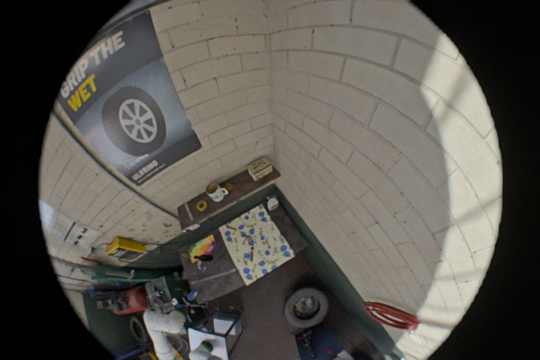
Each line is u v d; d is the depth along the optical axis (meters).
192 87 0.303
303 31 0.176
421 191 0.157
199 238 1.080
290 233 1.097
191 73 0.263
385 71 0.116
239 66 0.329
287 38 0.226
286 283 1.507
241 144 0.636
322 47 0.182
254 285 1.503
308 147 0.484
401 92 0.116
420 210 0.168
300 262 1.672
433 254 0.130
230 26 0.189
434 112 0.077
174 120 0.348
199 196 0.705
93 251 0.260
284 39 0.236
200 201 0.665
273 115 0.580
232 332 0.883
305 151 0.516
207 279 0.857
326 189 0.512
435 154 0.106
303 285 1.342
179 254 1.024
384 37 0.067
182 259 0.949
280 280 1.538
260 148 0.737
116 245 0.396
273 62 0.347
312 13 0.115
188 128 0.407
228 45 0.246
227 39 0.226
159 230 0.694
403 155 0.176
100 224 0.301
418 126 0.119
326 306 1.050
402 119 0.144
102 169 0.217
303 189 0.707
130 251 0.504
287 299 1.170
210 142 0.520
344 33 0.117
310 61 0.239
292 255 0.983
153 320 0.237
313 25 0.144
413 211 0.187
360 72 0.161
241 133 0.583
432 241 0.137
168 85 0.246
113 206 0.339
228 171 0.728
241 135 0.592
